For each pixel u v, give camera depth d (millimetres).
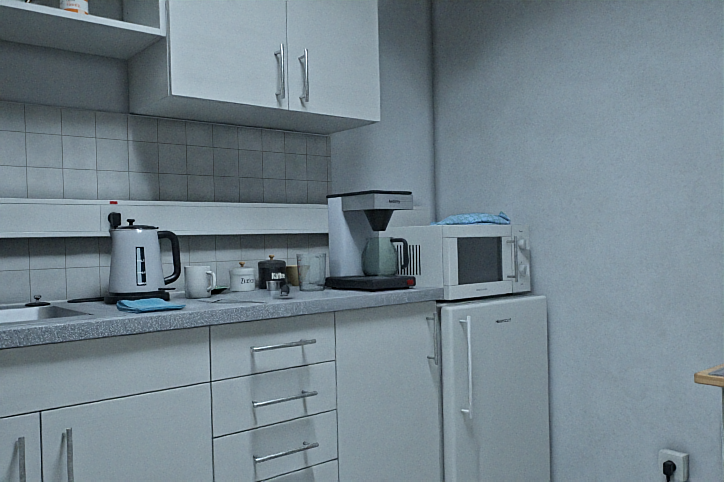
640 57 2253
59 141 1955
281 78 2042
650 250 2244
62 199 1910
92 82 2026
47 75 1942
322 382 1871
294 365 1810
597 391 2411
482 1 2771
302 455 1825
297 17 2131
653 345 2245
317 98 2181
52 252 1941
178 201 2196
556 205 2522
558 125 2506
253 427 1725
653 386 2249
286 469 1791
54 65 1955
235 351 1692
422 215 2869
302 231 2456
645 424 2274
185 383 1603
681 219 2161
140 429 1530
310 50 2164
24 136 1894
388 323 2037
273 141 2439
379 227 2136
